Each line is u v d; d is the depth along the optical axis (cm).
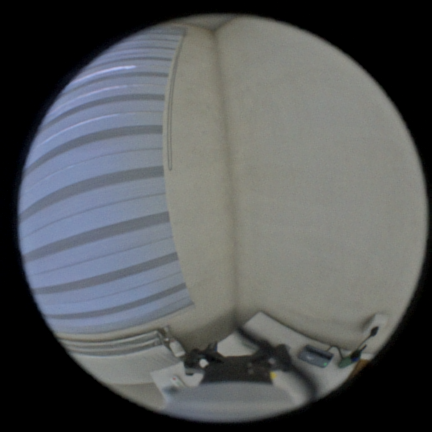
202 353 11.7
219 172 50.5
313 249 31.5
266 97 28.7
